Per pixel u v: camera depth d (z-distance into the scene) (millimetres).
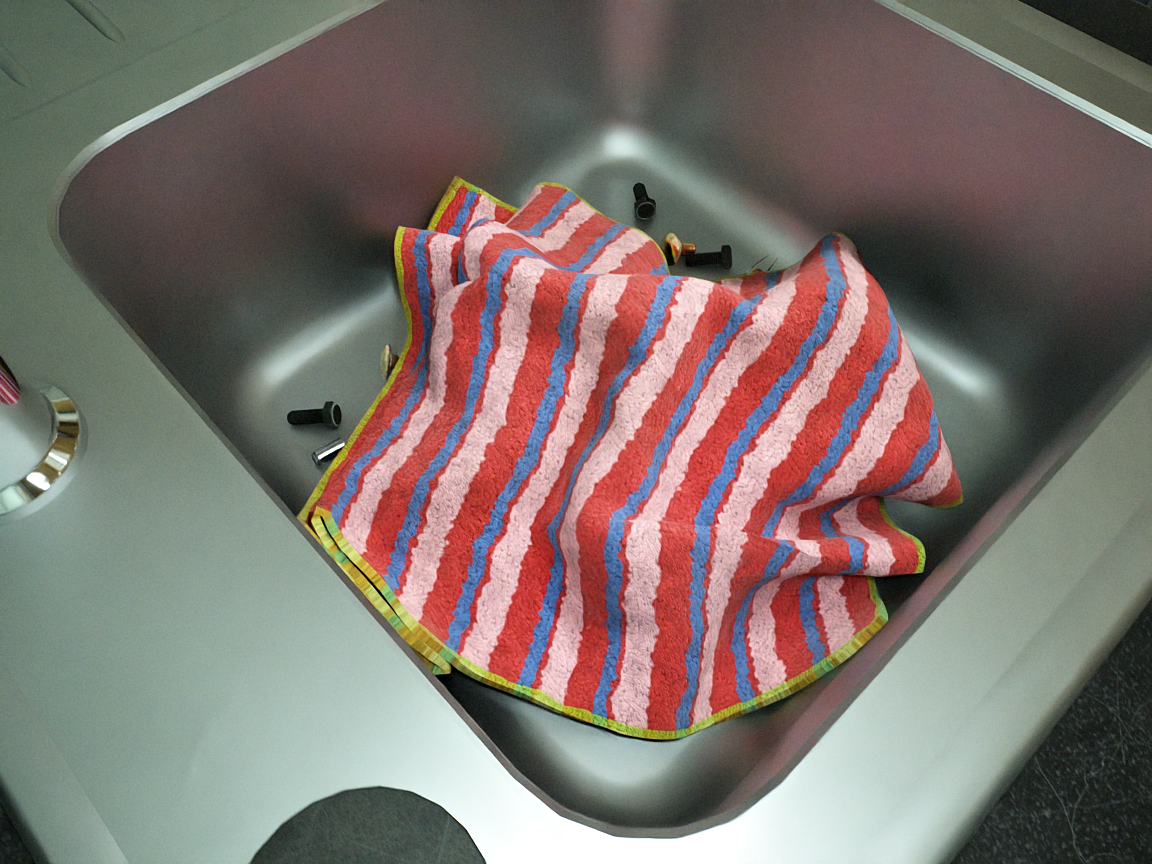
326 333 514
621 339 403
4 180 357
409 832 225
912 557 410
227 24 409
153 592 266
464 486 412
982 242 454
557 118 560
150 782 238
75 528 277
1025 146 409
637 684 389
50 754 241
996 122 413
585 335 411
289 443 482
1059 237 422
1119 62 391
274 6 416
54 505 281
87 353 312
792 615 426
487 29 478
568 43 527
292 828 226
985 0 416
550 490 422
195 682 252
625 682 391
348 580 270
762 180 542
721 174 560
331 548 388
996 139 418
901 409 420
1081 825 234
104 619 261
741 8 482
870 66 445
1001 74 399
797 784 237
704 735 401
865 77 450
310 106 430
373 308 525
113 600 264
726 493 411
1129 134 373
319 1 418
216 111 398
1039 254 435
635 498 397
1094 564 269
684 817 370
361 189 483
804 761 240
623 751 398
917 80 430
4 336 316
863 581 431
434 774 239
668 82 552
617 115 580
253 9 415
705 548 385
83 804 234
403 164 493
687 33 520
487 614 410
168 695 250
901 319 513
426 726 245
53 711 247
